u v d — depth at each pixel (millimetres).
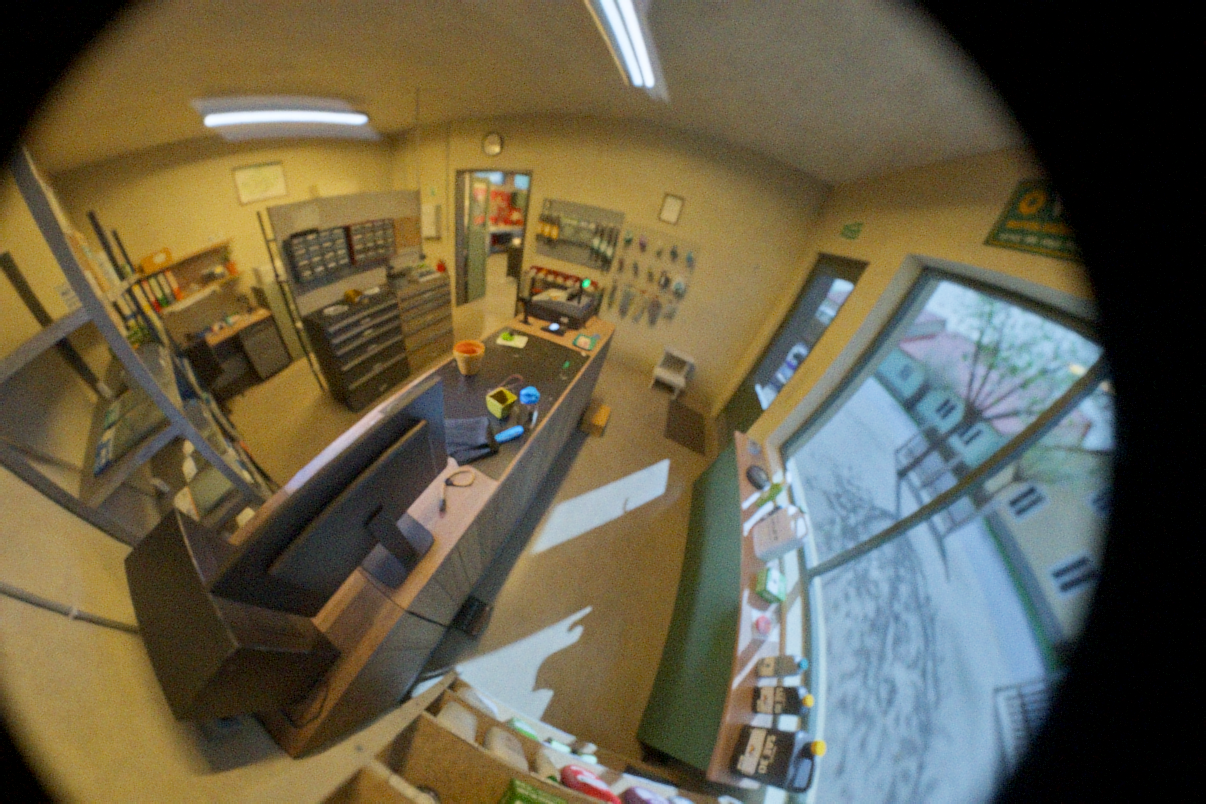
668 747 702
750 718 547
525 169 2262
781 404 1503
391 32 509
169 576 225
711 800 377
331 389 2222
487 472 895
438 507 785
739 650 729
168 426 393
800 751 307
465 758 332
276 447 1874
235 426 1947
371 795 136
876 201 598
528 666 1179
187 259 1340
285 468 1758
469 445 933
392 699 824
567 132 1819
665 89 890
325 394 2384
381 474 448
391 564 641
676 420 2706
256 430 1958
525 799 252
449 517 774
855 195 766
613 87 1042
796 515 886
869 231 701
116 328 210
